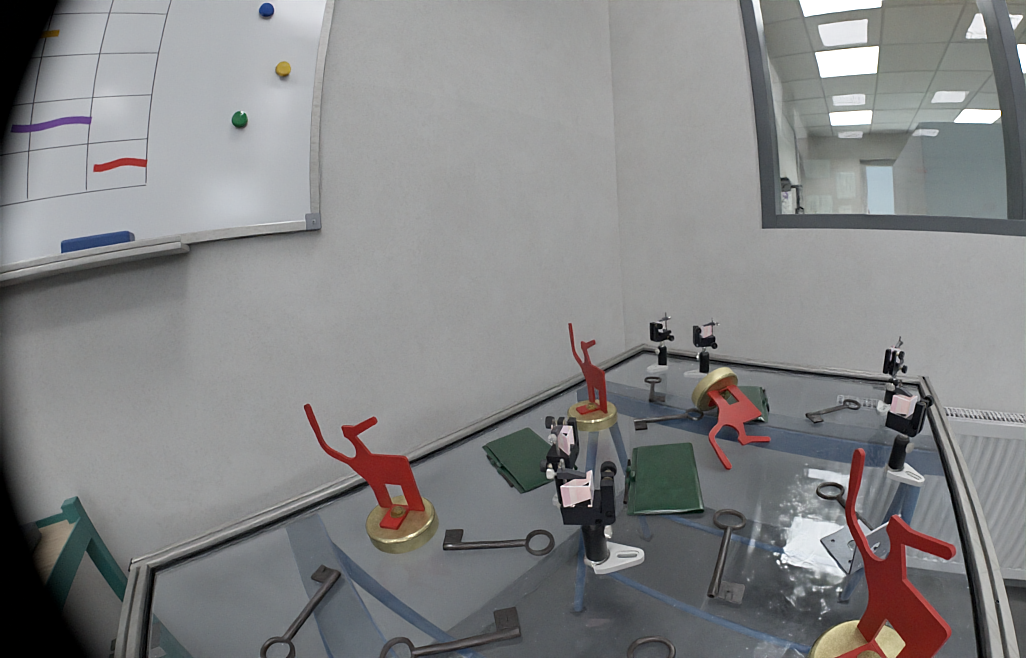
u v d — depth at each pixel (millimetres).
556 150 998
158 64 207
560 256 1053
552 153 987
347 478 448
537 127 928
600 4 1078
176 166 278
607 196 1214
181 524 274
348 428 359
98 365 194
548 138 967
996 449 600
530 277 964
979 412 662
